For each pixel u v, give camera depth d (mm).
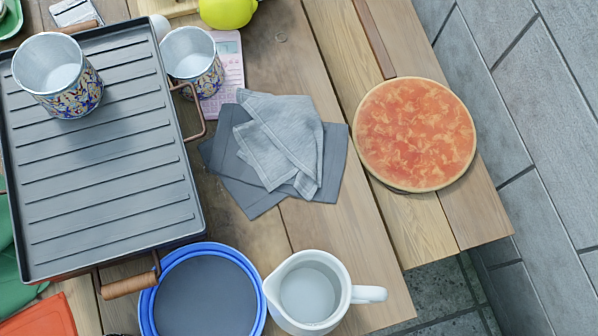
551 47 888
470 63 1173
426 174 1079
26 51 643
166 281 733
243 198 772
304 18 874
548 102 939
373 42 1174
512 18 971
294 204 774
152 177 671
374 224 766
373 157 1089
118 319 719
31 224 649
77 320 718
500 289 1361
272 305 640
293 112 787
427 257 1044
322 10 1220
